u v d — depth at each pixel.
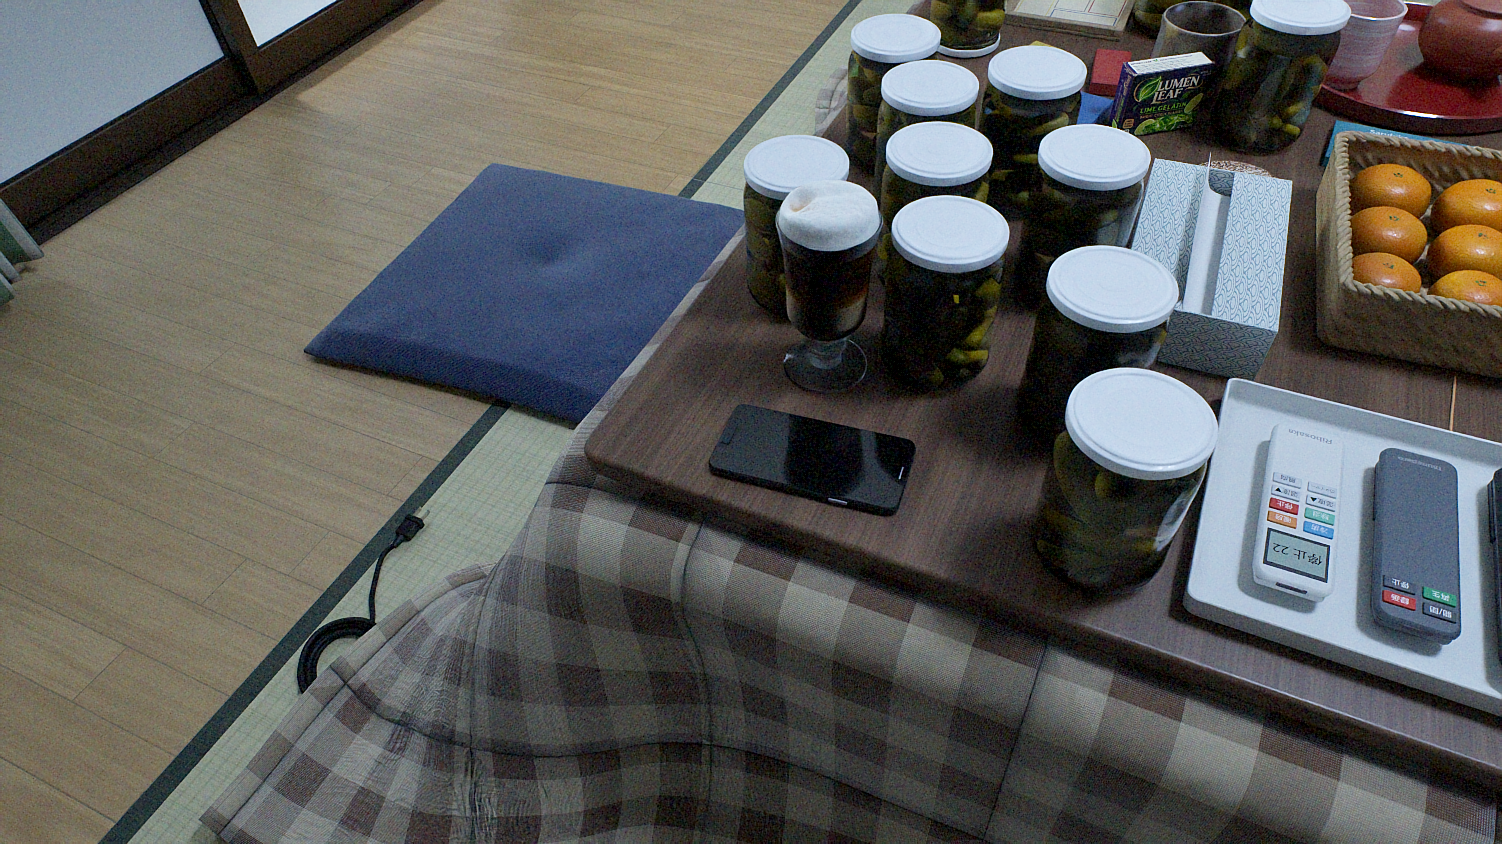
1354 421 0.730
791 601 0.699
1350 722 0.584
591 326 1.393
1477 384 0.766
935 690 0.669
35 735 1.062
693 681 0.810
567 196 1.628
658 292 1.445
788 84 1.984
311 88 2.046
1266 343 0.747
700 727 0.852
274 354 1.474
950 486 0.716
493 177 1.688
